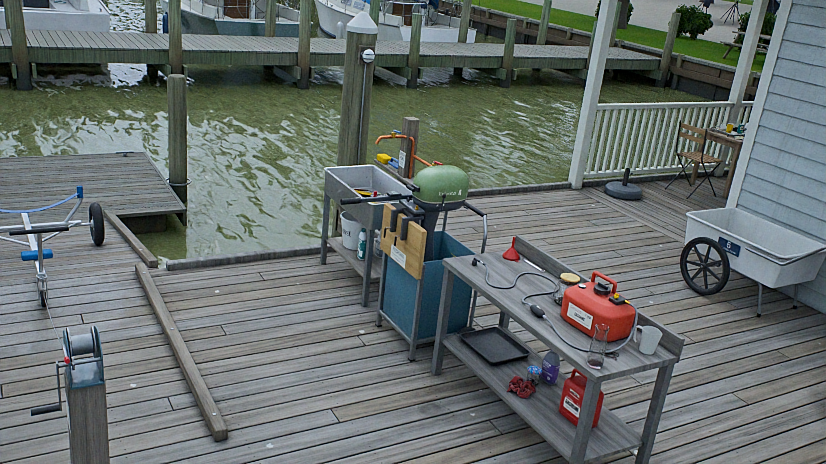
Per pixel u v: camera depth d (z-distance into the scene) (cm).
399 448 418.6
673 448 445.8
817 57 629.1
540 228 767.1
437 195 481.7
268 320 536.2
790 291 670.5
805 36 636.3
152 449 397.1
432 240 505.8
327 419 436.5
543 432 400.9
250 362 483.4
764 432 469.4
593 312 385.2
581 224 790.9
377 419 441.1
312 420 434.1
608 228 787.8
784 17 649.7
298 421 431.9
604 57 851.7
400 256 496.8
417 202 489.3
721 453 445.5
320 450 410.1
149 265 594.1
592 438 400.4
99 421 309.9
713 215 687.7
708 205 899.1
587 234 765.0
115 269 589.8
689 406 488.1
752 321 615.6
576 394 405.1
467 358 463.5
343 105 749.0
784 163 663.8
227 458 396.4
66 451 388.8
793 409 499.8
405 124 578.0
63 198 831.9
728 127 937.7
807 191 647.6
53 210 797.8
